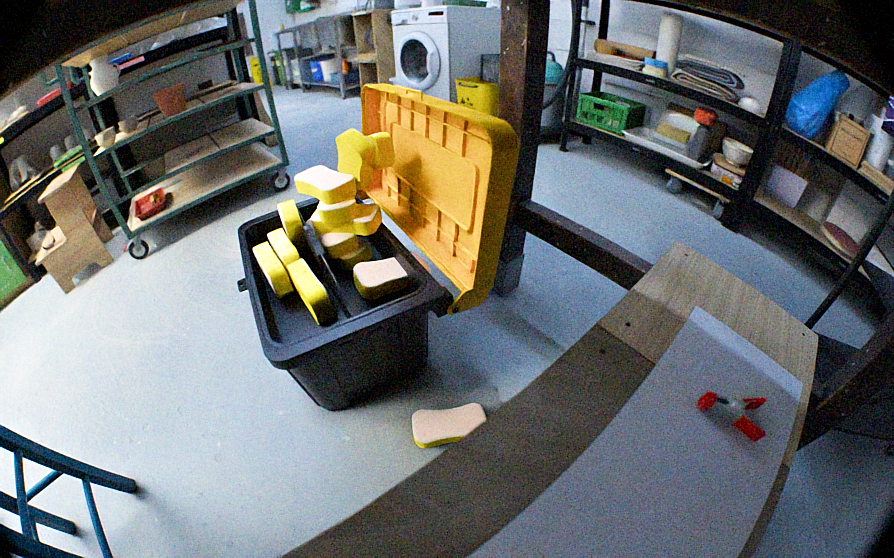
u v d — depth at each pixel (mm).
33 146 1014
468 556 262
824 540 353
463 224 673
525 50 519
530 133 664
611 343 436
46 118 996
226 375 814
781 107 798
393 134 794
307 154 1886
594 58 1381
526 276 1058
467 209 642
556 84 1581
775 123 858
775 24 201
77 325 939
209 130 1683
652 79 1188
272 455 666
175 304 1010
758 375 371
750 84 1079
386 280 682
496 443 348
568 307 962
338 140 625
